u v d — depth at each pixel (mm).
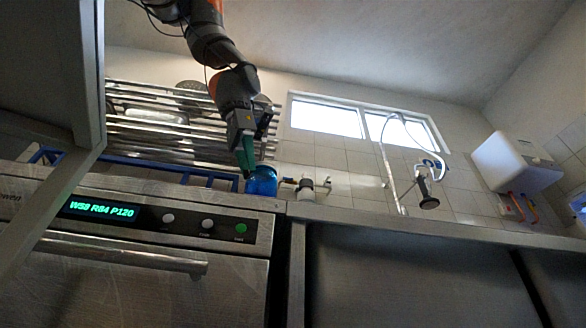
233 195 545
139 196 477
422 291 536
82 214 434
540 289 598
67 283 362
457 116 2160
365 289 522
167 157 1359
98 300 355
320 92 2043
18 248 288
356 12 1768
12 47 293
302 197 1183
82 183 507
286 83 2055
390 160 1622
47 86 339
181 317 359
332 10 1771
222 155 1232
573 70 1531
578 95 1491
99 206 449
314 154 1548
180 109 1410
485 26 1747
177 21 839
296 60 2095
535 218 1488
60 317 333
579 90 1487
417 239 623
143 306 360
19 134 381
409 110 2084
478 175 1669
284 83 2050
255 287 403
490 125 2162
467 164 1728
